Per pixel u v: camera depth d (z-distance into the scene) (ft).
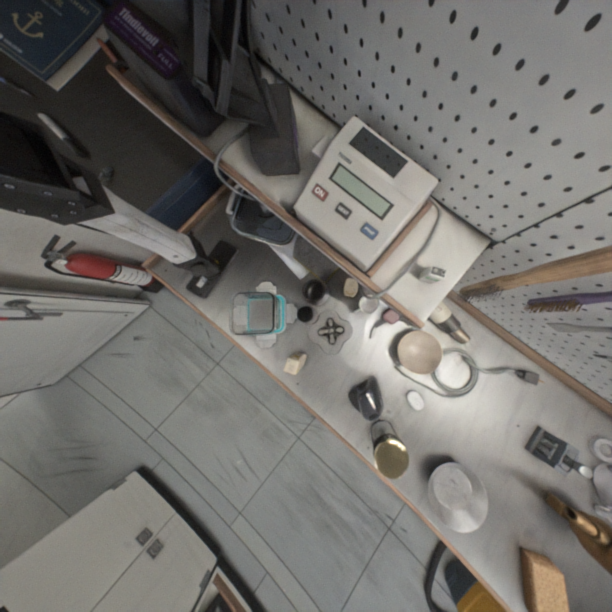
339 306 2.063
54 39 2.089
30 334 3.750
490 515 1.856
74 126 2.086
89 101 2.112
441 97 0.779
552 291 1.150
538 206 0.852
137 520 3.954
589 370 1.542
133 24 1.050
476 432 1.922
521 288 1.274
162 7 0.630
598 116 0.612
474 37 0.639
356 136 0.973
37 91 2.116
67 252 3.658
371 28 0.780
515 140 0.739
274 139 1.057
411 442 1.915
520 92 0.655
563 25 0.552
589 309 1.107
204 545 4.243
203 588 3.928
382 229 0.986
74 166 0.989
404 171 0.952
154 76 1.056
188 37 0.683
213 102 0.790
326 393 1.968
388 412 1.944
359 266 1.120
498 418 1.934
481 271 1.382
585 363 1.502
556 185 0.767
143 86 1.291
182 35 0.685
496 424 1.931
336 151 0.977
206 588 3.990
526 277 0.984
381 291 1.102
